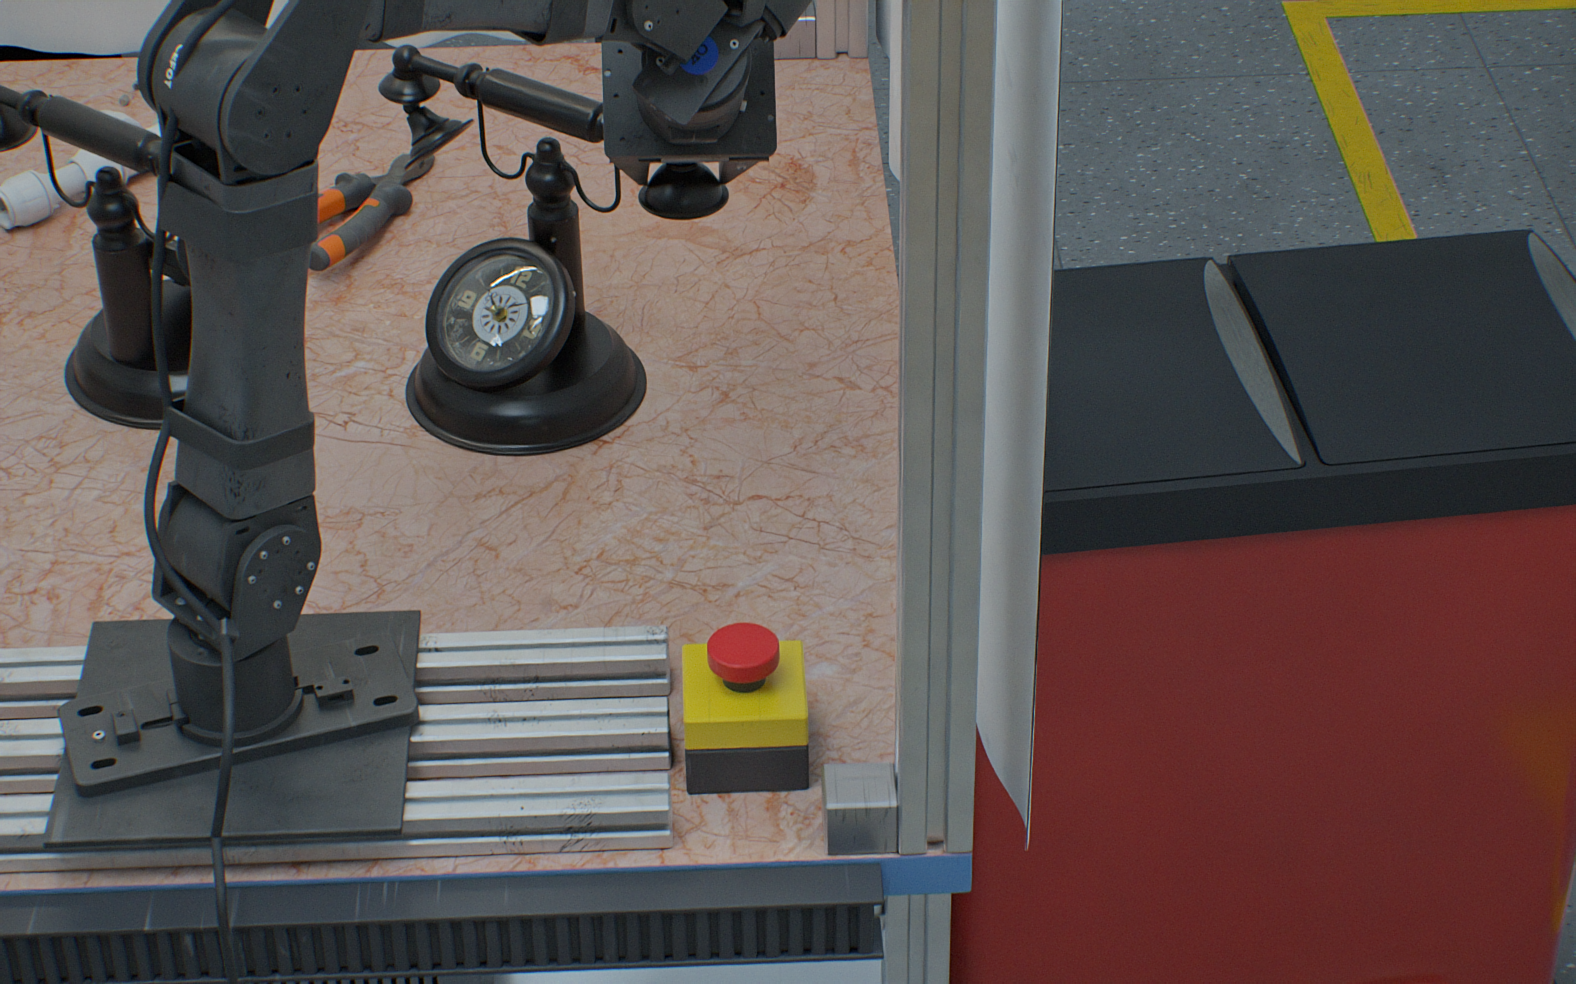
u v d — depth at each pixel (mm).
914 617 1569
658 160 1827
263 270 1537
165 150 1520
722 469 1960
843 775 1665
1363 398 2282
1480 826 2459
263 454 1590
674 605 1846
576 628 1830
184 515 1632
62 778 1671
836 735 1747
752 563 1879
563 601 1851
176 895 1652
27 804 1664
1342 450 2243
